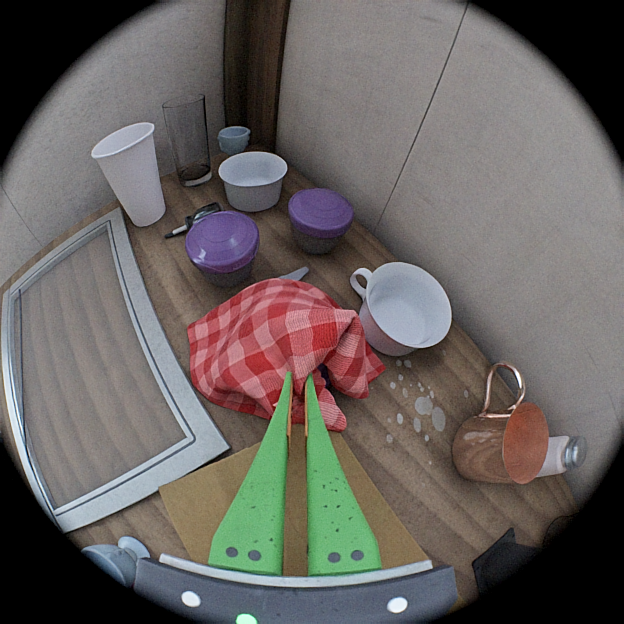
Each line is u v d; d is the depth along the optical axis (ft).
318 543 0.204
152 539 0.453
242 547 0.189
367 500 0.463
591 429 0.536
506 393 0.878
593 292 0.466
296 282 0.878
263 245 1.068
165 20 0.558
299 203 0.905
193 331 0.802
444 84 0.546
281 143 1.423
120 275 0.856
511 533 0.528
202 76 1.036
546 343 0.699
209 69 1.020
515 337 0.825
